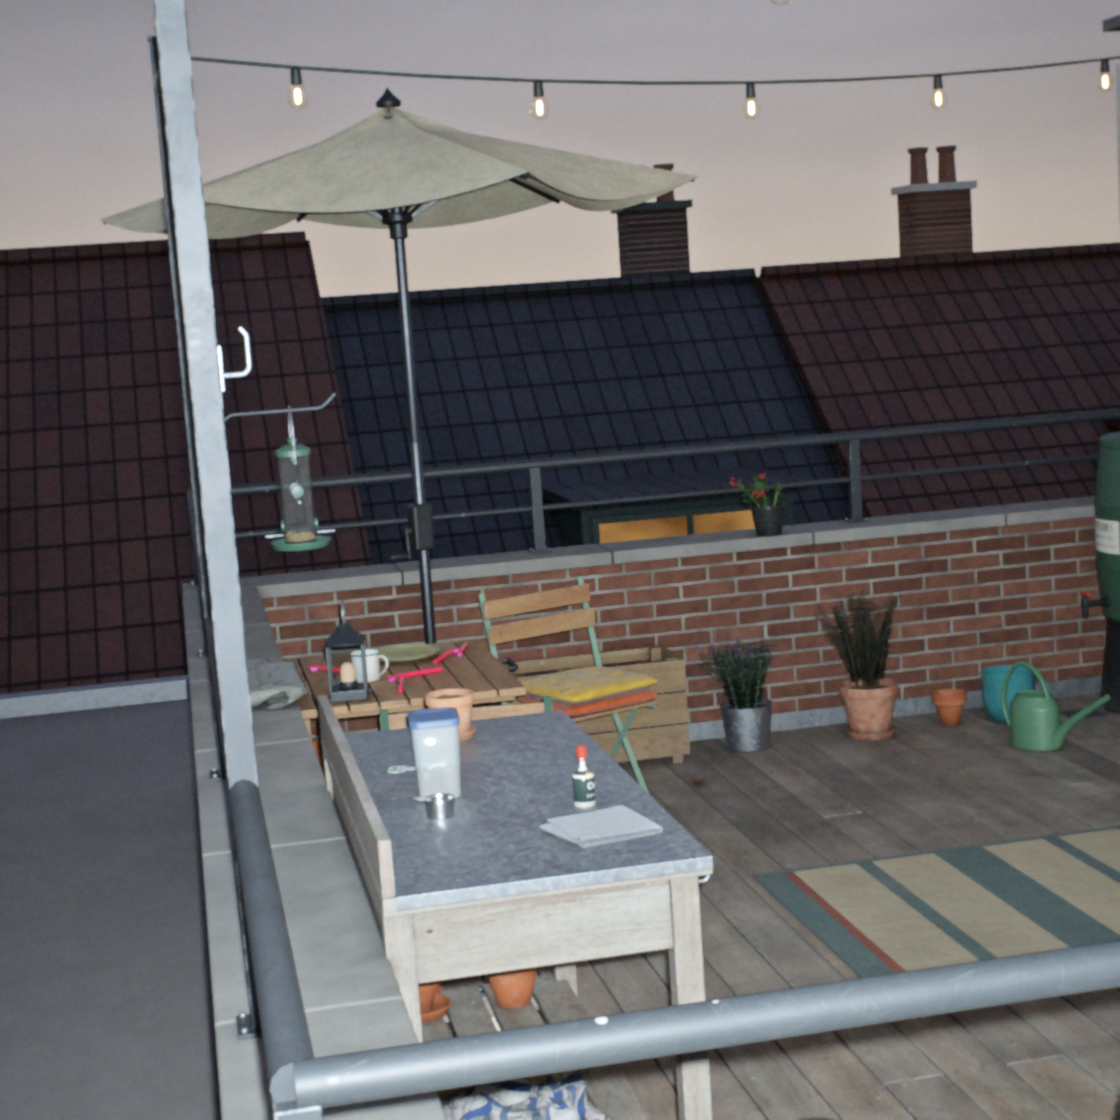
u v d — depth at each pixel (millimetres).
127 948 5344
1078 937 4898
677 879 2936
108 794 7109
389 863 2821
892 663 7443
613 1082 3496
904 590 7415
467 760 3640
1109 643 7305
